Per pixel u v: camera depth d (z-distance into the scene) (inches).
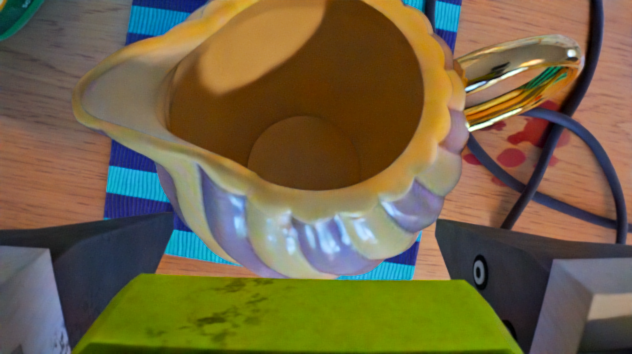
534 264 2.75
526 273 2.85
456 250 4.27
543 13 8.97
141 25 8.56
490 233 3.75
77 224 3.57
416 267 9.39
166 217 4.66
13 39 8.60
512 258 3.07
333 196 3.37
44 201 8.95
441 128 3.60
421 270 9.40
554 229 9.43
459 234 4.20
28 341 2.19
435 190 3.77
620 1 9.00
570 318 2.32
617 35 9.07
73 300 2.69
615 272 2.37
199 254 9.05
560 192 9.36
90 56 8.71
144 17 8.55
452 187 4.03
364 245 3.61
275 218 3.38
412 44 3.85
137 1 8.51
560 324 2.42
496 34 8.98
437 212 3.99
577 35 9.04
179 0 8.55
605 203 9.43
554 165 9.29
